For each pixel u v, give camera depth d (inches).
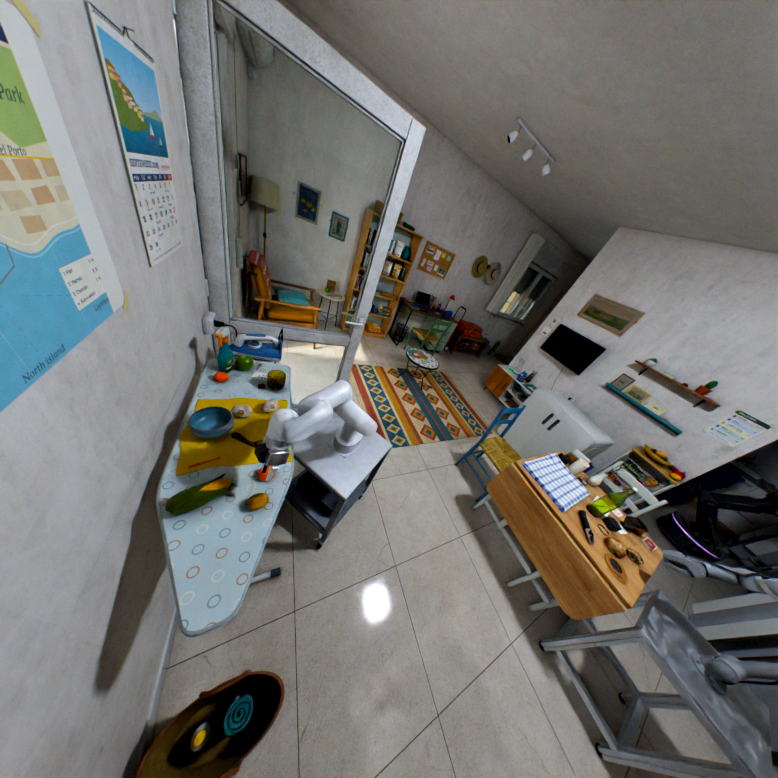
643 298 102.39
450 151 112.85
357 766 34.45
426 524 67.98
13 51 11.28
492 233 150.46
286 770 32.19
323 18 71.61
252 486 28.92
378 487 71.27
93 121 16.28
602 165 75.16
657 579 86.20
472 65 61.77
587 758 44.09
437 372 152.26
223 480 26.59
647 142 58.76
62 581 15.83
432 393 128.41
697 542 99.06
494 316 202.24
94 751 20.04
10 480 12.25
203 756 30.68
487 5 46.07
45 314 13.57
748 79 38.04
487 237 151.05
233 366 42.69
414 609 51.48
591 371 117.72
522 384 134.66
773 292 75.71
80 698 18.08
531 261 179.90
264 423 36.46
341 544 55.74
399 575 55.40
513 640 54.13
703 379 87.12
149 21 22.09
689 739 52.46
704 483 123.50
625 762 41.69
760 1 30.16
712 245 86.81
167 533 22.80
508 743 41.77
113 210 18.72
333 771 33.44
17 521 12.72
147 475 26.43
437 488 79.61
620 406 107.35
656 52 40.41
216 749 31.35
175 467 27.33
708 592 91.26
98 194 17.09
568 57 48.19
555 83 55.26
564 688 50.90
